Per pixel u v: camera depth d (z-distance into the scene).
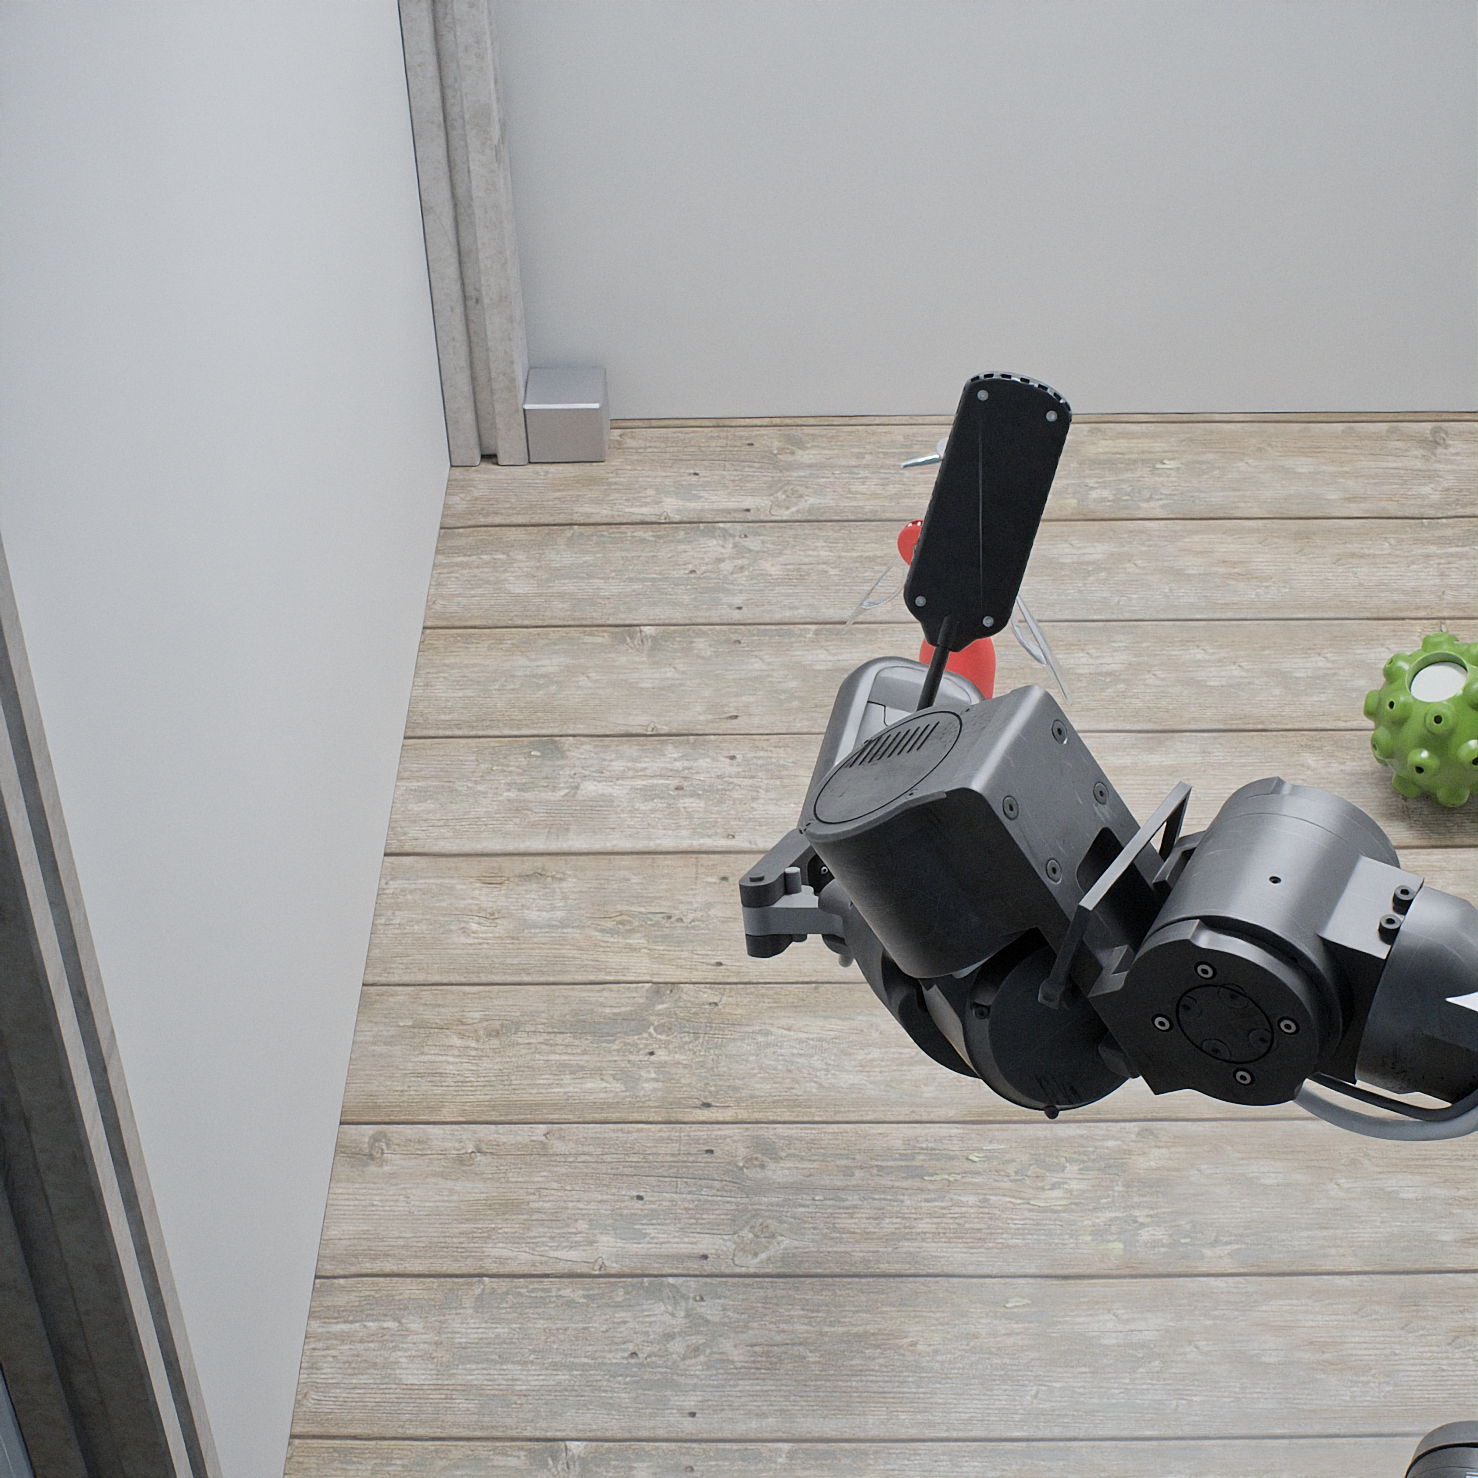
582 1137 1.390
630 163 1.670
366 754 1.479
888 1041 1.425
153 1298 0.892
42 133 0.930
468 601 1.661
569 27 1.621
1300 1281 1.316
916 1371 1.291
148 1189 0.880
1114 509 1.697
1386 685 1.501
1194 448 1.733
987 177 1.668
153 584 1.070
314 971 1.348
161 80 1.079
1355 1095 0.921
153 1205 0.885
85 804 0.980
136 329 1.046
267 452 1.259
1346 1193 1.349
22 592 0.912
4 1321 0.862
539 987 1.457
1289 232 1.682
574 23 1.619
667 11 1.613
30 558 0.920
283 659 1.289
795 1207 1.357
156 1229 0.888
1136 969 0.895
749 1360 1.298
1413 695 1.491
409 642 1.605
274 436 1.272
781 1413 1.278
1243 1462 1.251
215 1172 1.154
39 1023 0.789
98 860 0.995
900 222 1.687
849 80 1.635
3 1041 0.795
